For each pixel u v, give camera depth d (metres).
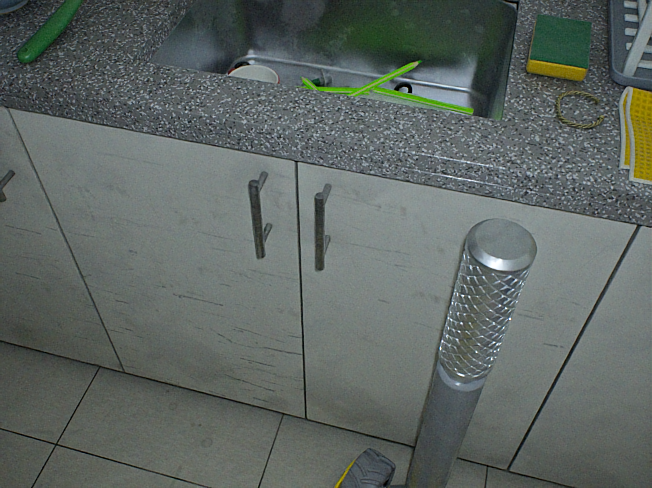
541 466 1.208
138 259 1.058
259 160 0.819
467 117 0.754
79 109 0.806
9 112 0.883
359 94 1.036
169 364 1.309
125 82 0.798
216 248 0.979
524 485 1.361
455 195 0.775
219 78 0.804
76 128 0.866
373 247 0.883
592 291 0.832
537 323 0.908
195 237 0.973
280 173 0.826
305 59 1.136
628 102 0.753
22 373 1.531
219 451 1.408
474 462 1.393
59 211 1.018
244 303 1.070
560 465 1.186
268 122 0.748
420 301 0.942
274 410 1.336
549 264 0.817
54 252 1.112
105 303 1.195
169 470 1.381
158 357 1.299
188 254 1.010
